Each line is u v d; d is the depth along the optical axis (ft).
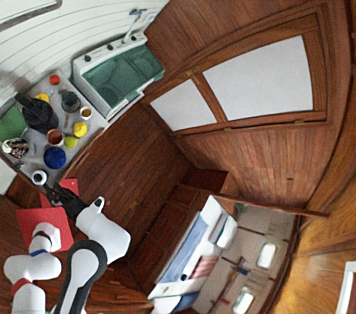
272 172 4.553
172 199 6.214
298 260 3.035
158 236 5.043
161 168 6.423
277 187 5.093
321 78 1.417
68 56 1.379
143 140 5.720
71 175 3.716
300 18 0.895
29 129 1.229
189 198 5.637
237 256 5.988
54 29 0.707
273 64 1.904
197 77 3.178
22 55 0.609
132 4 1.218
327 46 0.925
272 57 1.800
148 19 1.935
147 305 2.599
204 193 5.383
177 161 7.119
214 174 6.816
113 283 2.893
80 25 0.974
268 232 5.645
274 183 5.005
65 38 0.980
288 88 2.091
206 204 5.252
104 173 4.580
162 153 6.442
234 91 2.997
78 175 3.894
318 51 1.112
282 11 0.967
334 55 0.939
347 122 1.432
